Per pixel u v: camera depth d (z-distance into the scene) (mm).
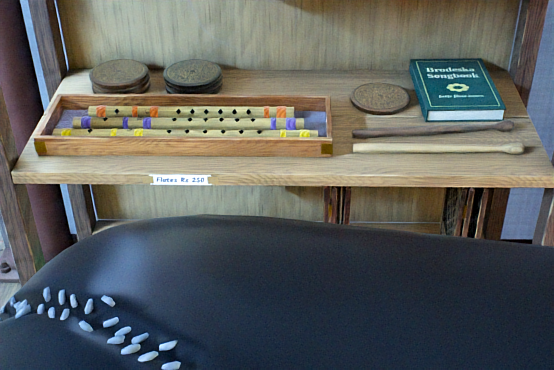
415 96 1212
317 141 1054
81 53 1287
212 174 1040
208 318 113
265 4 1228
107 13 1244
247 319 112
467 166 1048
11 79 1322
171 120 1112
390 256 127
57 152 1077
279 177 1040
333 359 105
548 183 1034
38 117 1390
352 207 1460
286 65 1290
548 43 1280
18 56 1308
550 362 104
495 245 135
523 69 1235
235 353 107
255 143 1059
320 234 134
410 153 1076
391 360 104
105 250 134
